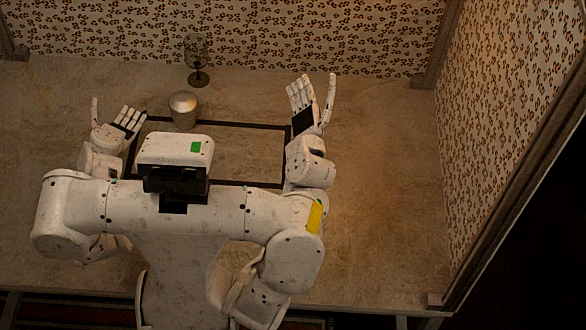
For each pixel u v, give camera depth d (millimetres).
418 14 2104
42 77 2272
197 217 1245
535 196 3076
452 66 2100
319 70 2330
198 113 2225
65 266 1903
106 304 2679
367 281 1928
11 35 2252
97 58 2330
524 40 1480
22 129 2152
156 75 2304
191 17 2156
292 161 1629
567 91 1141
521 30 1503
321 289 1907
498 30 1667
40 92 2237
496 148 1621
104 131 1855
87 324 2630
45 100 2220
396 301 1899
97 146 1815
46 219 1264
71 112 2199
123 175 2078
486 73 1742
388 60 2276
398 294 1911
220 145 2159
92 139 1814
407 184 2116
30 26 2220
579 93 1142
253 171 2112
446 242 2011
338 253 1972
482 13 1814
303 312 2711
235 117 2224
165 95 2258
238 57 2296
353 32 2178
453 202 1979
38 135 2142
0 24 2163
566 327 2737
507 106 1562
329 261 1956
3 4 2146
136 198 1245
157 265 1344
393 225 2033
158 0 2104
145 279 1551
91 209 1244
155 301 1450
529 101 1425
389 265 1959
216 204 1248
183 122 2136
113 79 2284
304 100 1731
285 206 1298
